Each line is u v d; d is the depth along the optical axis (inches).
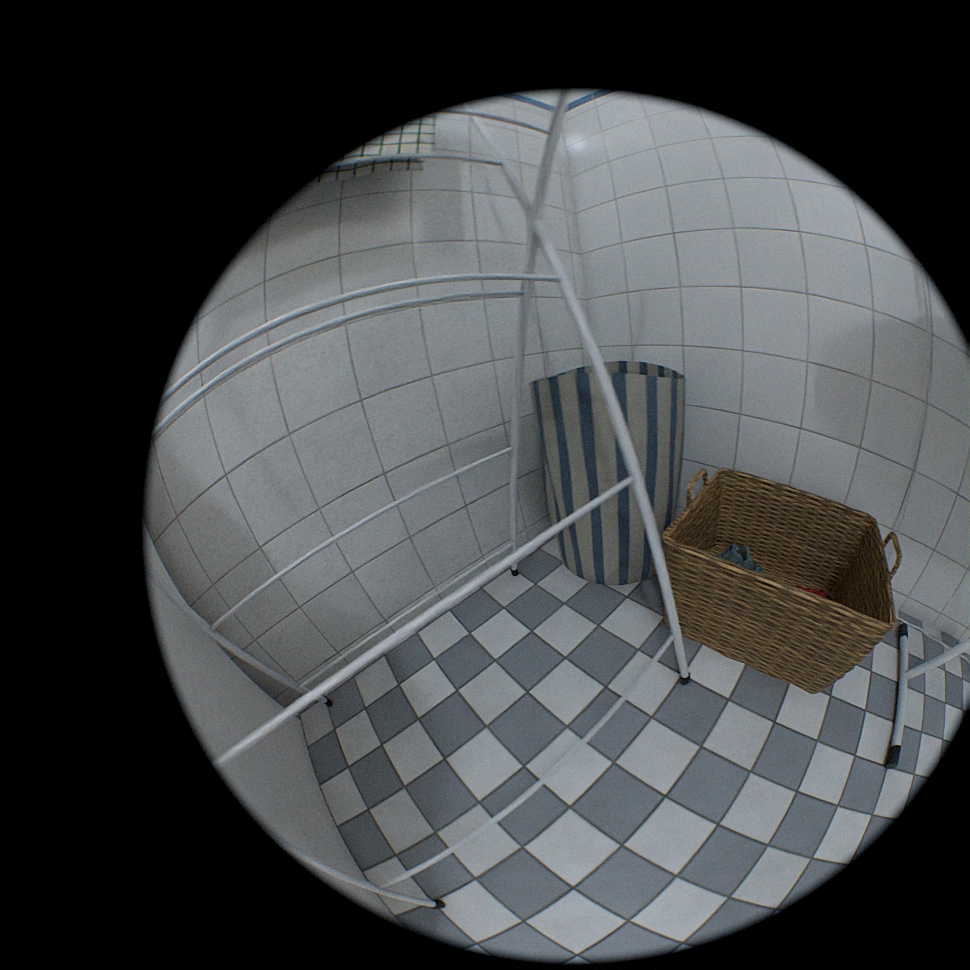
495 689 19.12
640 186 14.91
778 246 12.07
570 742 15.54
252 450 10.74
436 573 25.70
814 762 10.30
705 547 26.55
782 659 15.33
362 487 18.32
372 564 20.56
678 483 24.68
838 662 11.90
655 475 21.14
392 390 17.60
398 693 18.46
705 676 18.13
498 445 26.52
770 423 21.54
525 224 18.10
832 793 7.80
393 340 16.02
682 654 16.76
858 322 11.19
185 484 6.40
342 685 18.37
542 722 16.86
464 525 26.57
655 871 7.66
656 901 5.82
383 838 8.35
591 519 23.44
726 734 14.20
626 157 12.74
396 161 5.75
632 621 23.31
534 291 22.53
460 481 24.81
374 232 10.27
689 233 16.14
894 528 15.58
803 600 12.51
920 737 6.28
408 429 19.71
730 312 18.72
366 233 9.89
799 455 20.79
